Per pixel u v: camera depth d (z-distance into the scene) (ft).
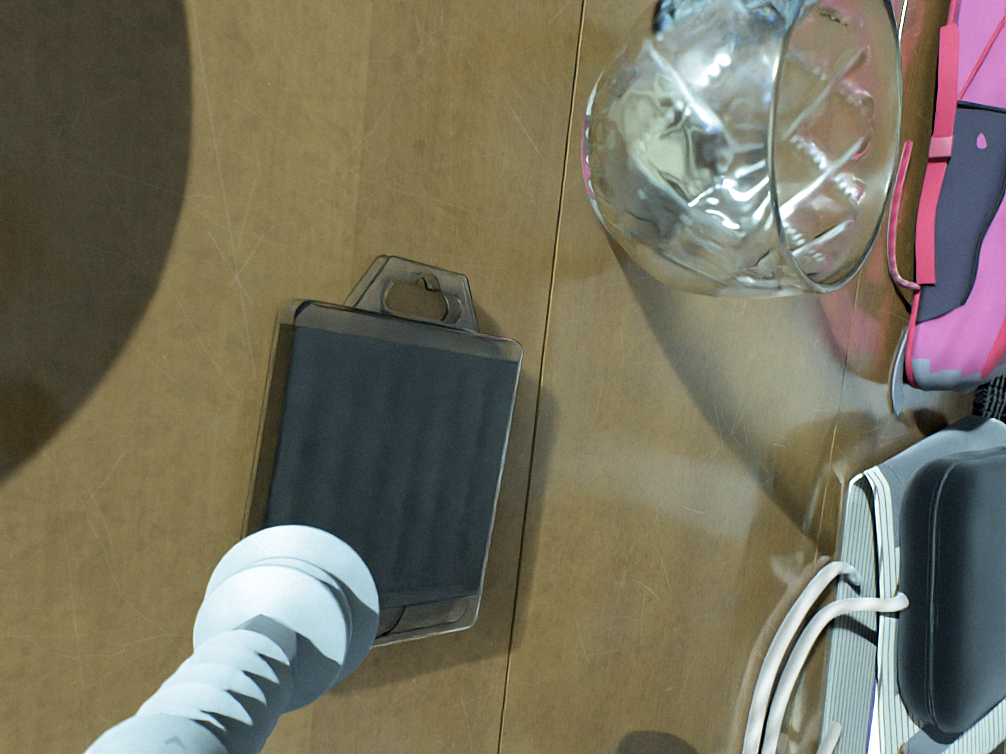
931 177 2.095
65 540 0.660
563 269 1.087
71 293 0.634
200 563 0.753
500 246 0.988
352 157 0.807
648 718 1.479
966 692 2.020
